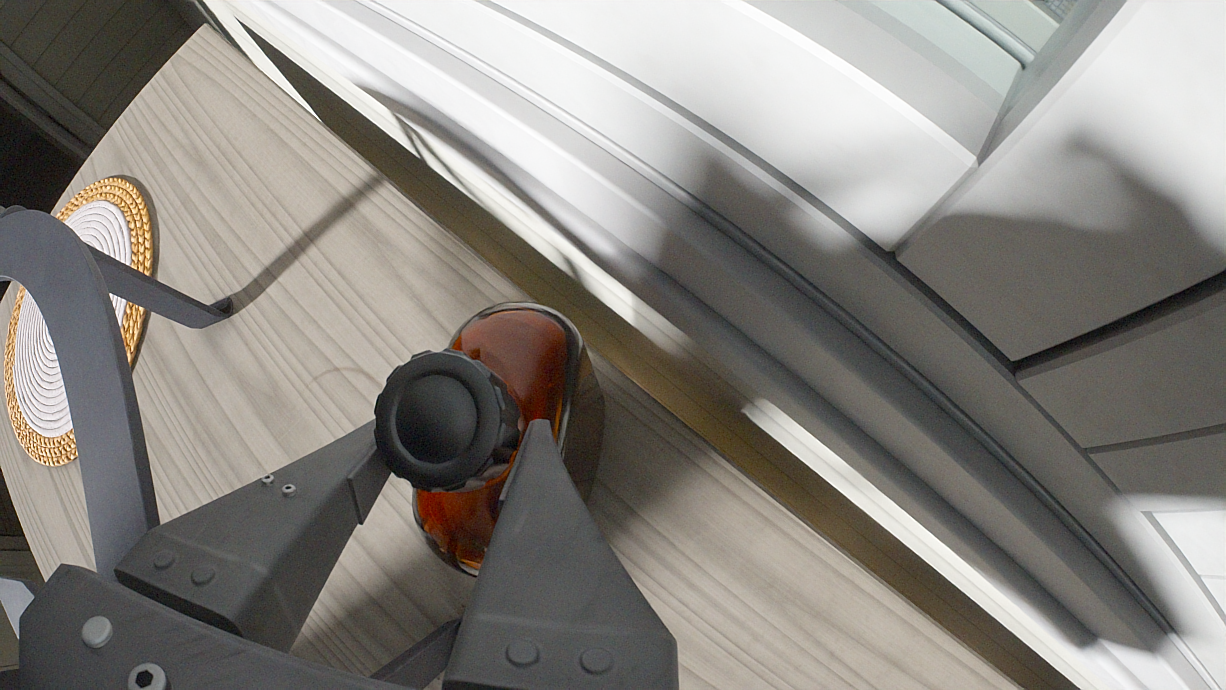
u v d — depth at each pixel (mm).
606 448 320
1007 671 425
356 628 295
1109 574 127
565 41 141
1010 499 138
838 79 87
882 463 179
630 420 324
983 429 139
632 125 150
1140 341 69
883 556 396
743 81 106
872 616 285
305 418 332
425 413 113
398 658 208
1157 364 68
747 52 98
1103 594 125
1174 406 69
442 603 299
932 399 148
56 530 310
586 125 170
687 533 305
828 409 184
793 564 297
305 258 362
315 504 94
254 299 356
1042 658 281
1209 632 91
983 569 176
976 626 357
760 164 128
